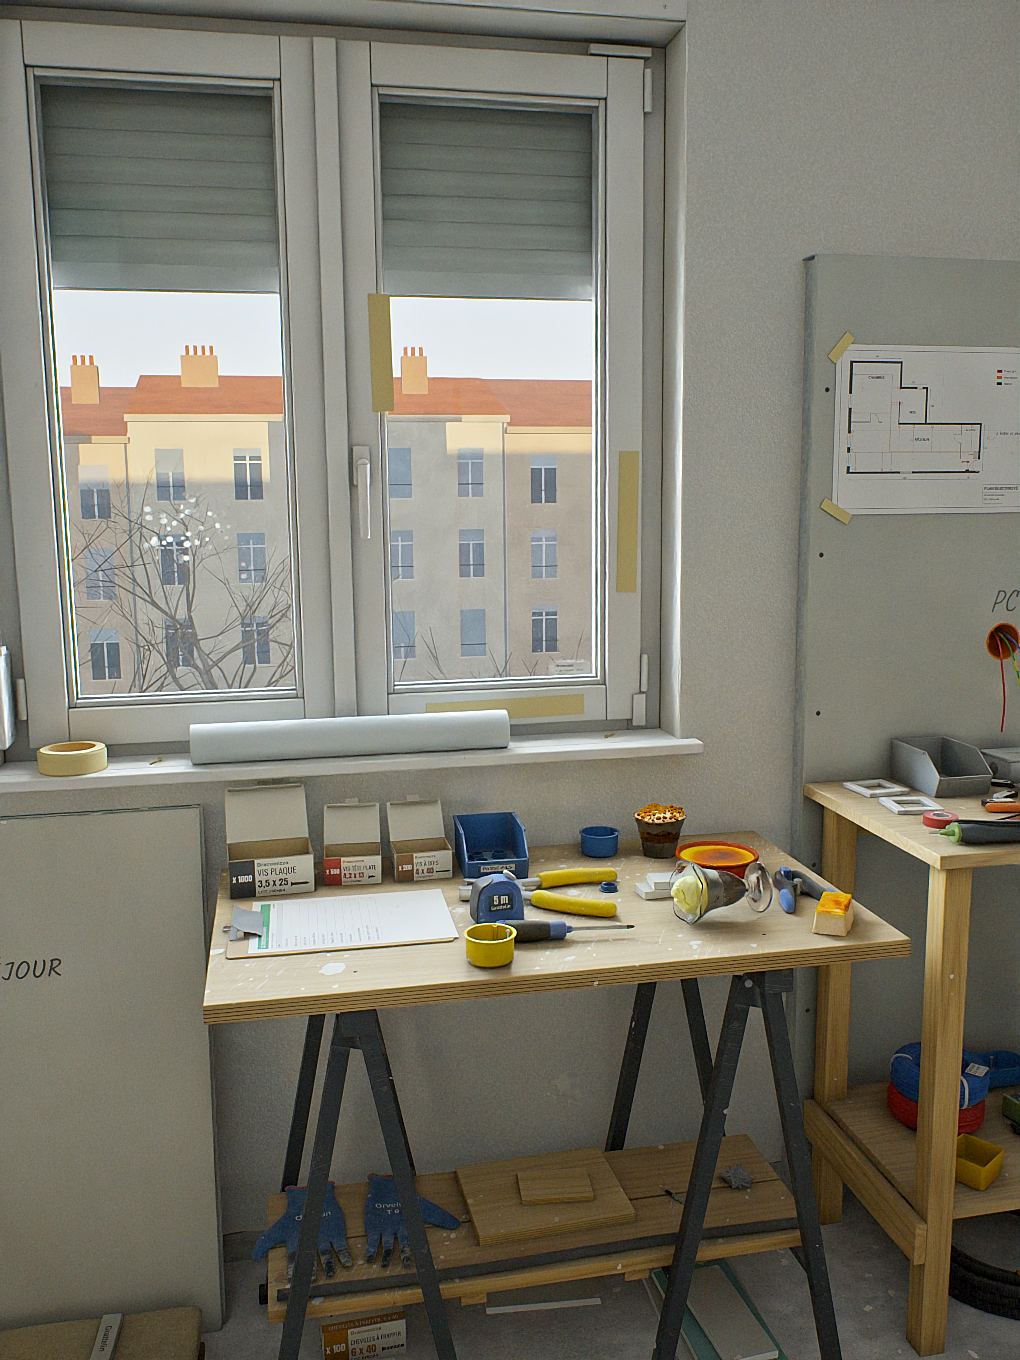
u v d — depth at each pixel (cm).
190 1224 193.6
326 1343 185.1
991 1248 213.5
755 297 204.9
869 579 210.3
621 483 213.4
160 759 200.3
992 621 216.6
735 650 214.1
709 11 195.8
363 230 197.7
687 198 199.8
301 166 194.2
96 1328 182.8
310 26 193.0
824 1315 178.1
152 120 197.3
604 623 217.9
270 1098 209.0
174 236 200.6
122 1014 192.0
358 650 208.3
